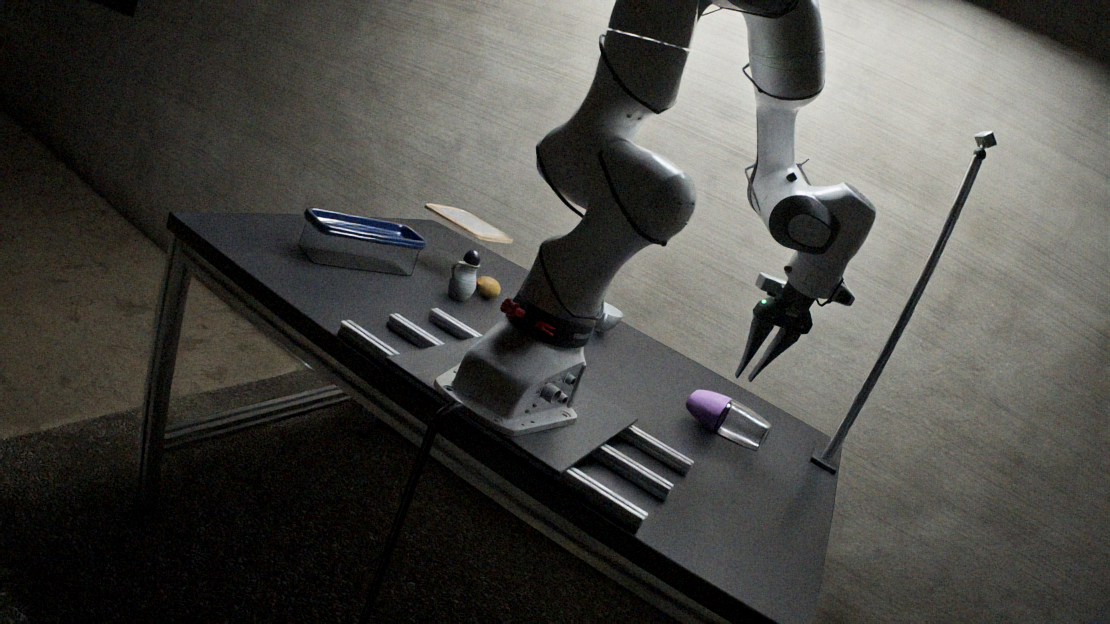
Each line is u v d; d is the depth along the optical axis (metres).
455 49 1.937
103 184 2.937
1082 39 1.209
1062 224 1.296
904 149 1.449
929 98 1.402
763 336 1.099
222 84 2.424
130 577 1.163
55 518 1.178
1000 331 1.398
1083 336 1.302
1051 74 1.255
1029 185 1.322
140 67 2.708
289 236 1.275
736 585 0.757
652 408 1.206
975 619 1.477
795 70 0.810
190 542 1.346
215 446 1.704
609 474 0.903
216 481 1.579
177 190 2.617
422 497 1.925
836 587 1.642
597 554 0.821
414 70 2.009
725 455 1.133
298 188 2.278
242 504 1.551
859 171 1.505
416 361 0.924
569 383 0.909
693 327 1.737
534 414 0.895
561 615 1.677
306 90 2.217
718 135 1.644
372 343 0.936
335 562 1.519
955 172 1.402
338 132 2.170
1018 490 1.408
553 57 1.807
